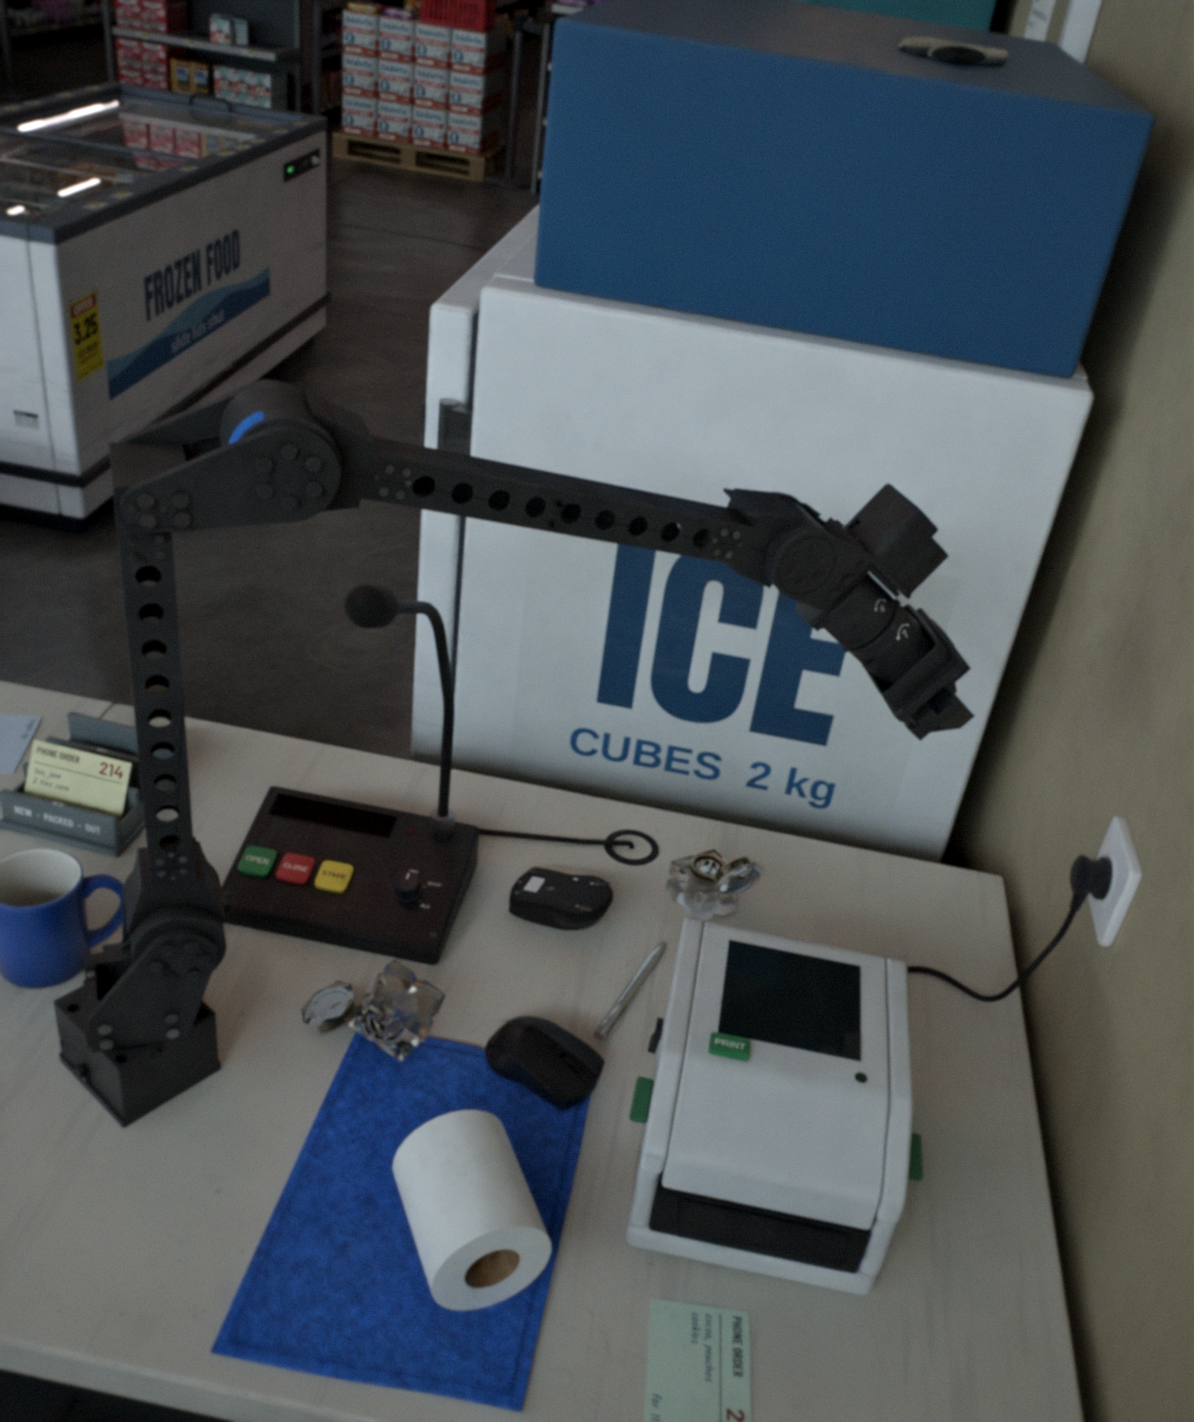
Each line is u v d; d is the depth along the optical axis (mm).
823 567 998
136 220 3656
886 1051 996
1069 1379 953
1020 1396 937
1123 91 1672
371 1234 973
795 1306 974
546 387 1440
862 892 1391
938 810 1655
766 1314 965
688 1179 938
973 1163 1107
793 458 1441
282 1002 1157
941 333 1377
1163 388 1268
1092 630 1354
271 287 4707
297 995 1166
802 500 1465
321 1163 1019
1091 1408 973
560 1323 938
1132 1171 980
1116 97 1332
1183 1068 923
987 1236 1048
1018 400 1372
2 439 3583
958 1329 975
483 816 1415
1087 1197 1063
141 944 969
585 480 935
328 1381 882
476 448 1490
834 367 1382
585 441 1467
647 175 1338
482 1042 1148
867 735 1612
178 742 903
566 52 1290
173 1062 1037
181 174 3891
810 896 1374
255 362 4690
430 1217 911
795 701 1602
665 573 1537
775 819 1698
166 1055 1027
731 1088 955
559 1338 929
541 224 1380
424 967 1215
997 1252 1036
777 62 1267
